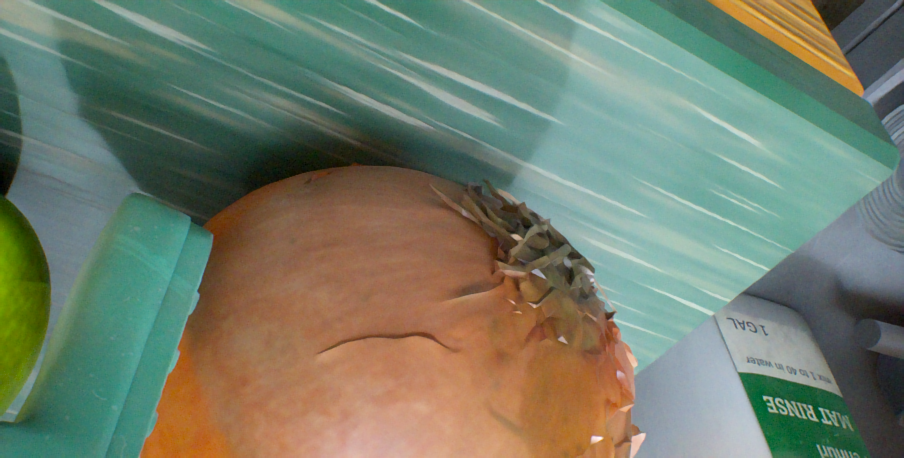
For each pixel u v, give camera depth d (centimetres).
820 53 22.9
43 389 12.0
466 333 14.9
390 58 17.9
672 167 20.9
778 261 23.6
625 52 18.7
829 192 22.3
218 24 16.8
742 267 23.5
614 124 19.8
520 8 17.6
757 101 20.1
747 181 21.6
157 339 12.9
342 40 17.4
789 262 86.9
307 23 17.1
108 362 12.4
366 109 18.5
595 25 18.2
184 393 14.9
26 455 11.3
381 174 17.0
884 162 22.0
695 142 20.5
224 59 17.3
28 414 11.8
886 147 22.0
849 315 93.7
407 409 14.2
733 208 22.1
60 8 16.1
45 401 11.9
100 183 18.6
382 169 17.3
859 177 22.1
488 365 14.9
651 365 85.0
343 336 14.5
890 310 94.3
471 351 14.8
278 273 15.2
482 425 14.5
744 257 23.3
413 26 17.5
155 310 13.1
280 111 18.2
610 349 16.6
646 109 19.7
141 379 12.6
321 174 17.2
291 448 14.2
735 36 20.1
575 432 15.4
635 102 19.5
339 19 17.2
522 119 19.3
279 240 15.6
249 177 19.1
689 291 23.8
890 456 113.4
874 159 21.8
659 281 23.3
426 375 14.4
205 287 15.5
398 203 16.1
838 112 21.2
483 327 15.1
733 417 79.0
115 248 13.4
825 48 23.4
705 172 21.2
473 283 15.4
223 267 15.6
